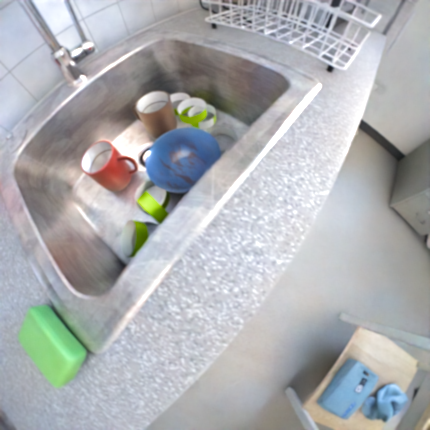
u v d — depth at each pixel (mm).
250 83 319
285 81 261
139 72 348
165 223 181
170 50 342
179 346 148
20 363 126
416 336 395
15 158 221
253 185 195
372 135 1308
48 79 251
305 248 1057
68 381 115
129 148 415
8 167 215
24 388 114
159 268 167
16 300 152
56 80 268
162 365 142
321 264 1025
